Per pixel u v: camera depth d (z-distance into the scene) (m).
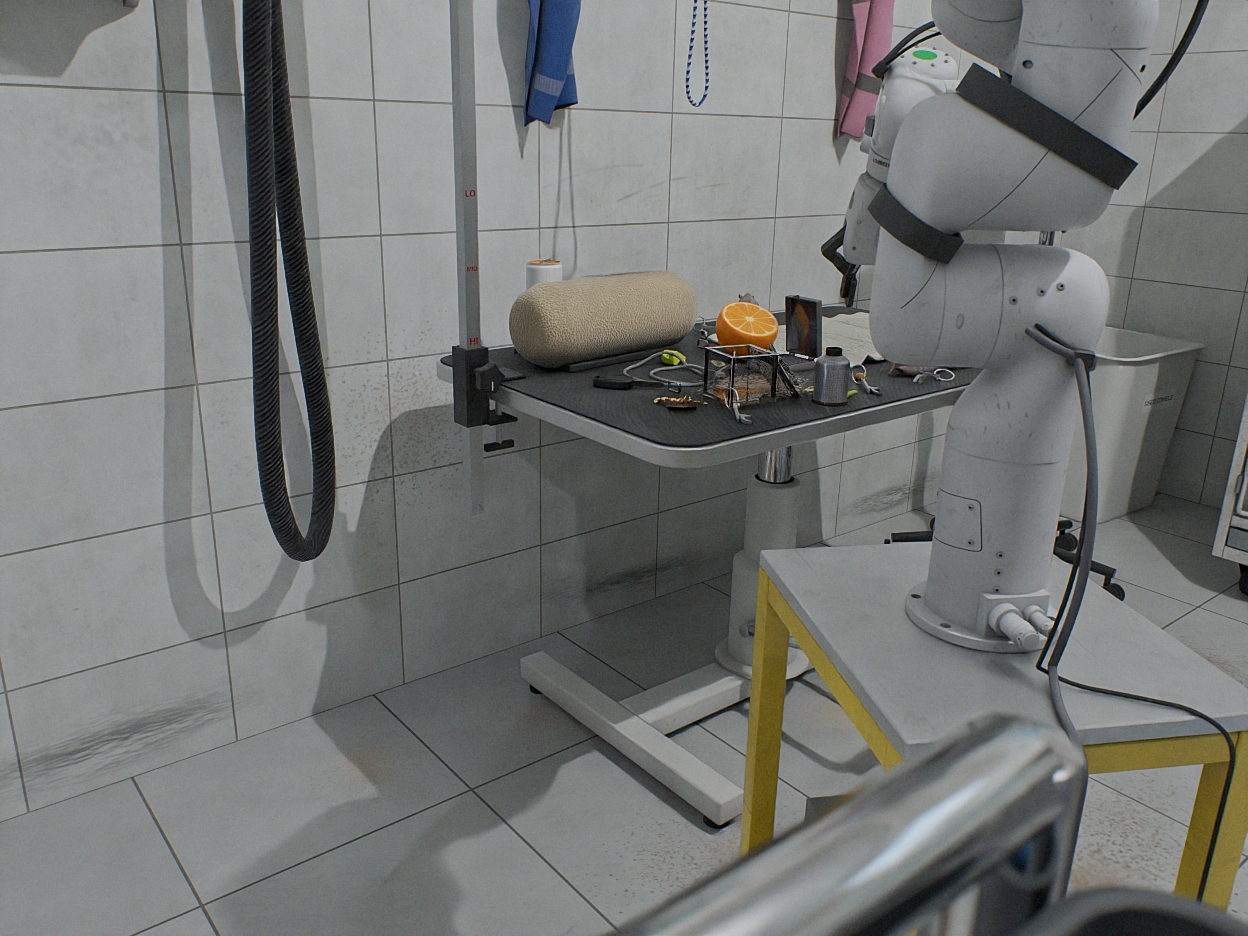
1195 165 2.700
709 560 2.264
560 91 1.623
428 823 1.458
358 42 1.475
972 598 0.812
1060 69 0.664
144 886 1.325
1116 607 0.887
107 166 1.312
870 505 2.609
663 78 1.840
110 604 1.457
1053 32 0.659
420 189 1.596
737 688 1.744
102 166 1.308
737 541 2.309
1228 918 0.150
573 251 1.813
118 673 1.490
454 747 1.639
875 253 1.198
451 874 1.359
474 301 1.387
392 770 1.577
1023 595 0.803
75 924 1.259
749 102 1.988
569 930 1.269
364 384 1.621
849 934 0.121
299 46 1.424
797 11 2.006
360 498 1.669
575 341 1.461
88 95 1.278
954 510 0.808
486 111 1.633
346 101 1.486
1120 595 2.178
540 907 1.305
